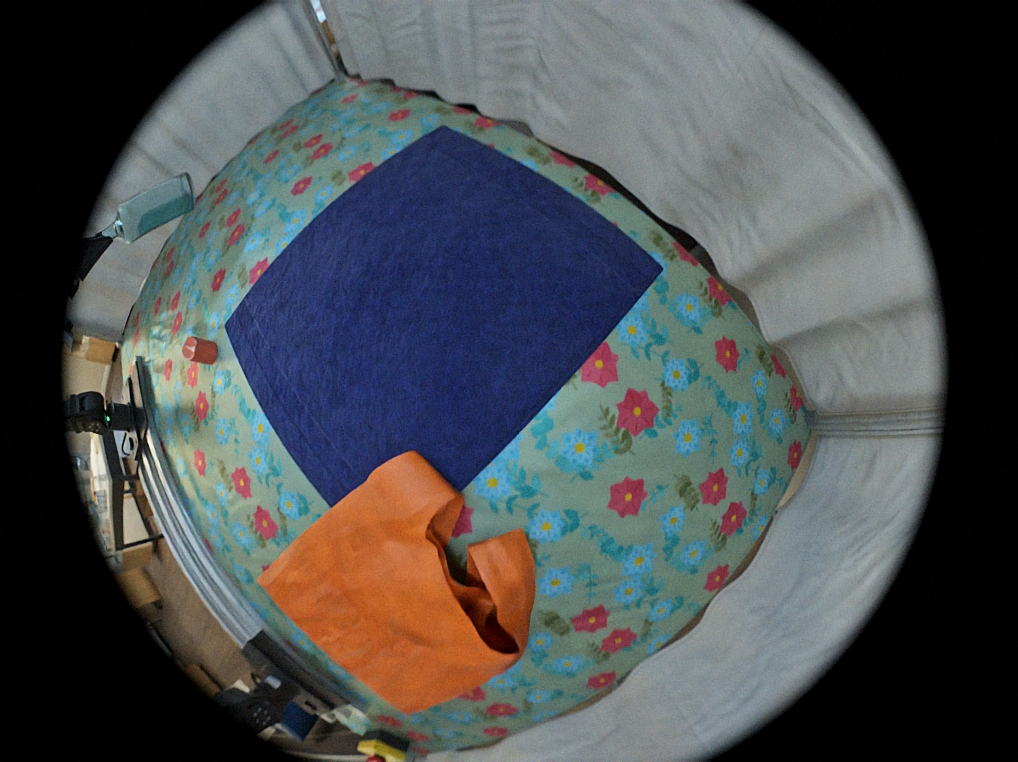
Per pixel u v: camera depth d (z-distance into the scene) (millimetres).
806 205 128
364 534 229
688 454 254
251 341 268
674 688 142
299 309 273
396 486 224
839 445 203
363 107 342
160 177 195
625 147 253
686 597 226
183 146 199
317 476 246
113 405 170
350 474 247
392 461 234
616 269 280
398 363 264
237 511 237
